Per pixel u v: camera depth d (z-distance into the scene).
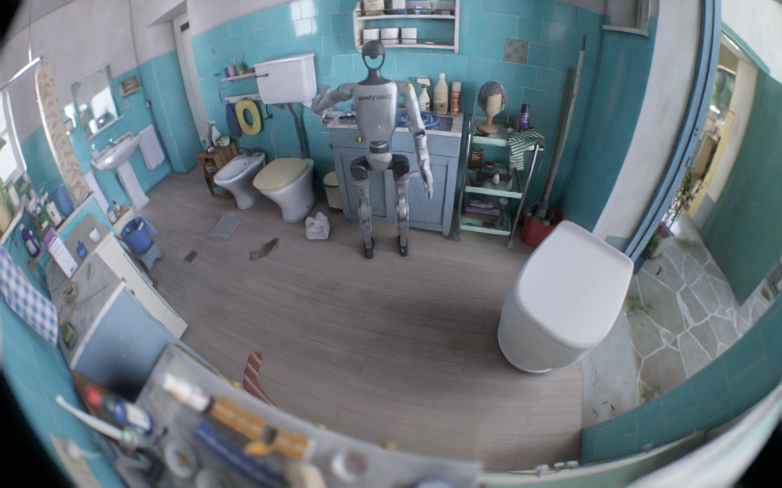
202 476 0.210
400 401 1.065
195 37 1.684
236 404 0.352
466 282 1.631
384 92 1.143
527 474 0.523
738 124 1.061
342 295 1.567
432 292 1.582
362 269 1.731
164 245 1.835
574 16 1.128
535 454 0.770
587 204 1.444
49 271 0.461
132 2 1.380
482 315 1.437
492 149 1.831
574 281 0.868
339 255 1.827
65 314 0.358
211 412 0.341
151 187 2.639
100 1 0.907
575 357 0.702
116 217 1.435
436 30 1.429
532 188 1.931
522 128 1.472
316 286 1.615
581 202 1.537
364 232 1.695
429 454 0.844
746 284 0.898
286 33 1.601
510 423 0.926
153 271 1.586
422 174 1.358
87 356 0.328
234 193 2.125
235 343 1.245
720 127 2.241
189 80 2.457
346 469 0.298
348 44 1.594
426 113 1.674
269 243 1.910
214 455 0.266
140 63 1.937
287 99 1.764
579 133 1.572
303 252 1.845
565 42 1.251
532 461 0.743
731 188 1.249
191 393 0.311
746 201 1.010
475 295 1.550
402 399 1.073
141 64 1.937
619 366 1.028
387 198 1.833
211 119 2.236
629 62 0.904
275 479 0.248
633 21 0.937
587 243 1.014
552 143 1.677
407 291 1.592
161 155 2.664
